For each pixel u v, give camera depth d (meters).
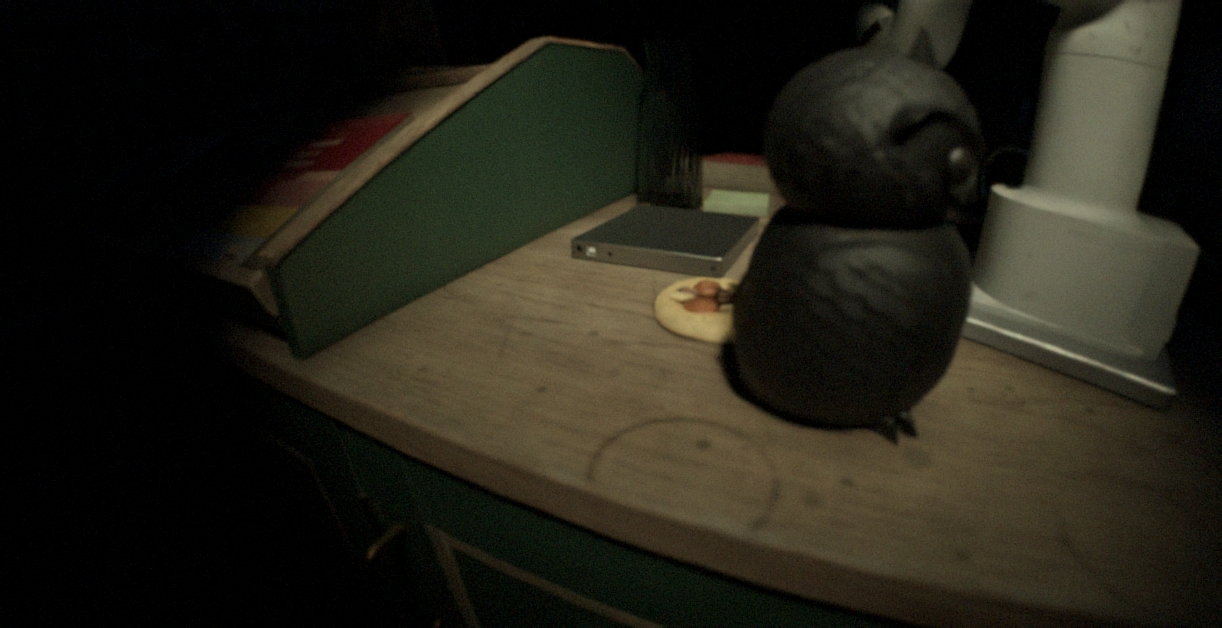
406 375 0.266
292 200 0.347
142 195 0.520
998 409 0.219
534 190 0.474
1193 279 0.971
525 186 0.459
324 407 0.273
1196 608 0.104
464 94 0.362
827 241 0.183
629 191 0.672
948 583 0.138
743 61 2.961
